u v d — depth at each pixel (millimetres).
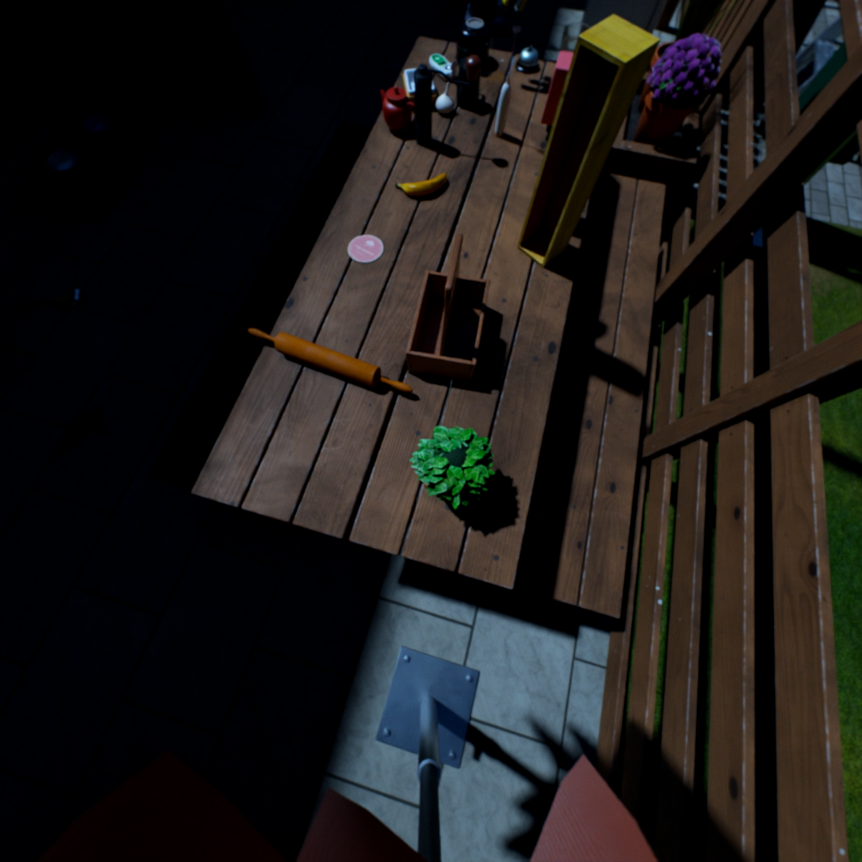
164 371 1670
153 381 1653
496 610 1358
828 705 577
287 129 2201
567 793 322
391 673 1290
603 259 1335
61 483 1501
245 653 1307
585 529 1024
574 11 2622
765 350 1725
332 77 2363
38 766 1199
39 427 1579
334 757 1211
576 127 722
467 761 1210
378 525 721
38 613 1345
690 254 1172
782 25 1207
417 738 1222
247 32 2517
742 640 749
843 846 522
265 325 1237
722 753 726
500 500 738
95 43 2054
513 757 1214
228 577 1389
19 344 1711
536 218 891
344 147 1518
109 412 1603
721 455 951
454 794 1182
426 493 742
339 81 2351
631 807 929
